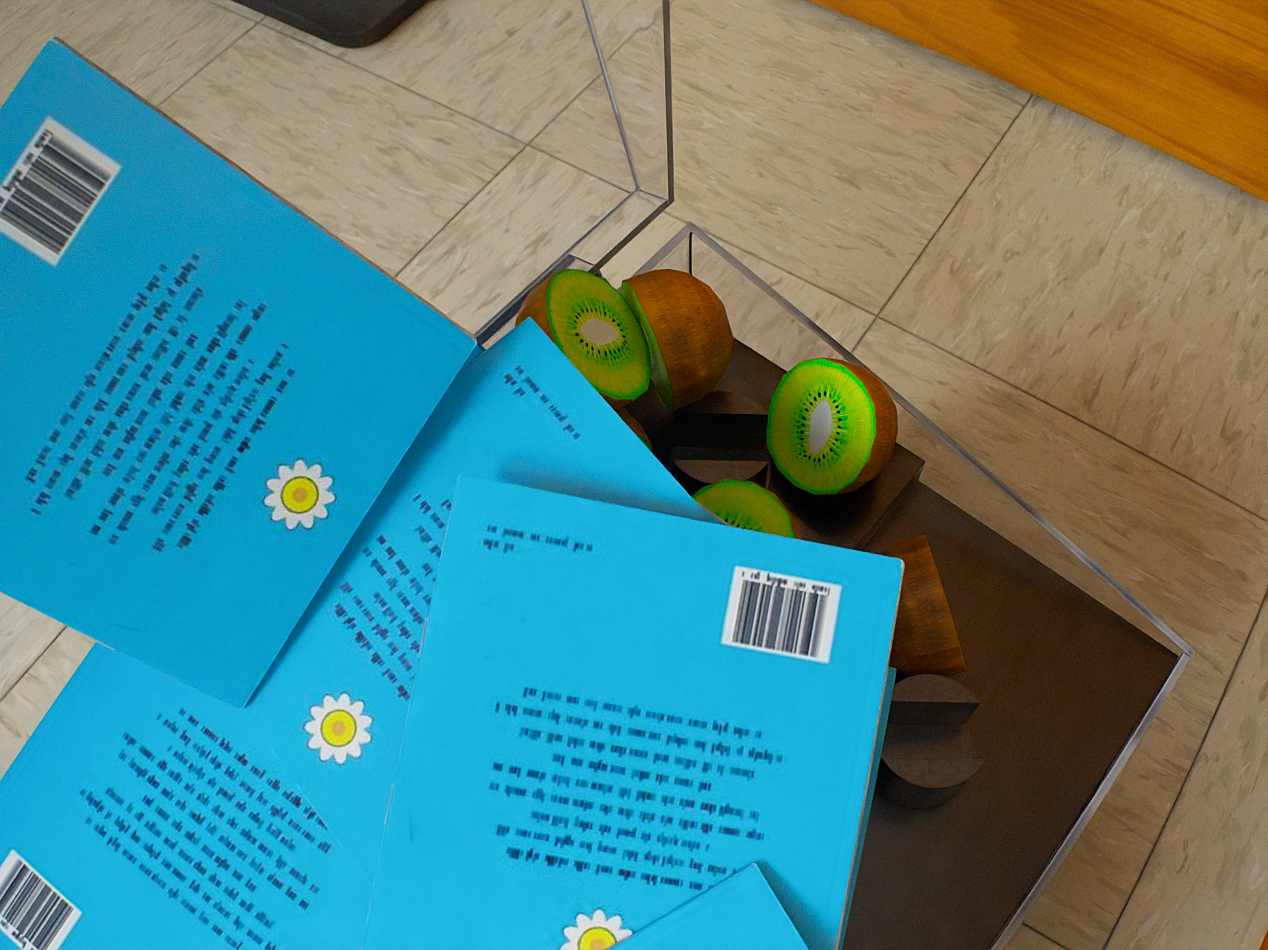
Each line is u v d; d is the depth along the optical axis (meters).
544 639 0.338
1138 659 0.451
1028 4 0.791
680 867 0.328
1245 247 0.785
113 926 0.334
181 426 0.319
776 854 0.330
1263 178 0.777
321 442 0.340
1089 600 0.465
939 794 0.408
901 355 0.749
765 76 0.887
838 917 0.327
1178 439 0.708
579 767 0.332
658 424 0.497
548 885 0.327
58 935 0.334
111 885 0.337
